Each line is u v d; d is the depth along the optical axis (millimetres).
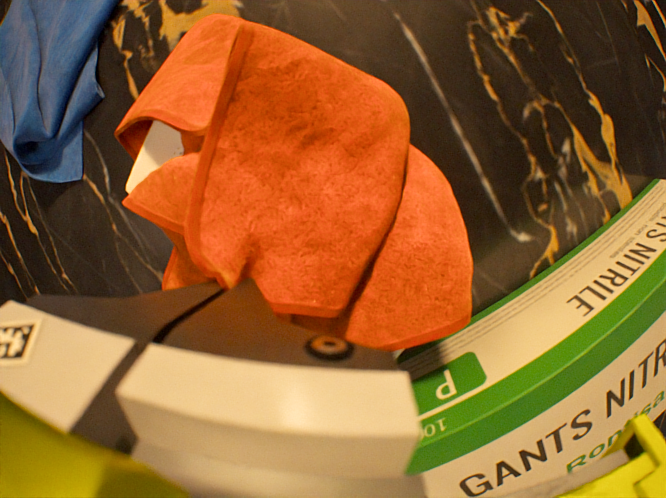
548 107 144
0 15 137
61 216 186
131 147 161
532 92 143
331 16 143
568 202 155
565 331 116
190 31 137
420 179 127
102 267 191
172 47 152
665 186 126
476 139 153
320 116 100
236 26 133
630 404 105
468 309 117
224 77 85
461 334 168
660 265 94
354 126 104
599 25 122
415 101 152
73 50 138
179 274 183
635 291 98
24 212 190
